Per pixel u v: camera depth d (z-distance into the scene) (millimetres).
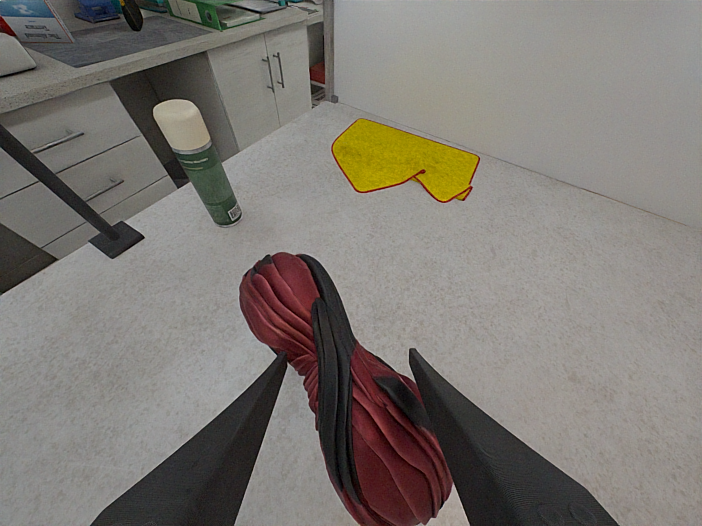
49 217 828
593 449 309
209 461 67
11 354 328
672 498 287
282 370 131
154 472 64
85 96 778
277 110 1490
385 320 389
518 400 336
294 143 656
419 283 432
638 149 525
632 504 282
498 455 67
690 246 530
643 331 407
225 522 69
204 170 375
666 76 443
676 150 498
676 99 455
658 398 349
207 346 349
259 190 542
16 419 289
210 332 361
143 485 60
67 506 252
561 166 616
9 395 302
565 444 311
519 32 499
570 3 443
